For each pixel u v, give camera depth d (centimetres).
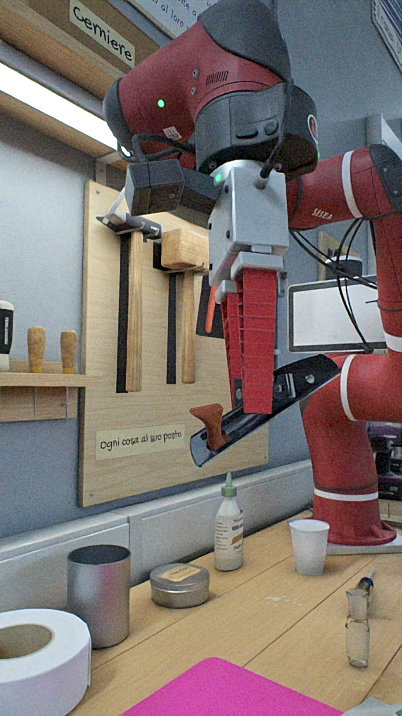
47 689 48.9
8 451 74.2
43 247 80.1
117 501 91.2
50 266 81.1
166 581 75.9
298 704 51.8
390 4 240.1
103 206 88.5
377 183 74.9
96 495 85.2
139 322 88.8
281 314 143.9
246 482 116.3
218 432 36.2
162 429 99.1
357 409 96.5
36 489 77.8
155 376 98.0
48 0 60.8
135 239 89.4
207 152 41.0
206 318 108.0
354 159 76.3
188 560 107.0
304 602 77.2
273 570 90.5
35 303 78.6
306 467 141.4
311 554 87.9
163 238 97.2
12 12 54.5
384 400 92.7
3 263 74.4
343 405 97.7
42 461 78.8
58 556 73.5
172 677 57.1
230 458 118.0
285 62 43.3
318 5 172.2
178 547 95.3
